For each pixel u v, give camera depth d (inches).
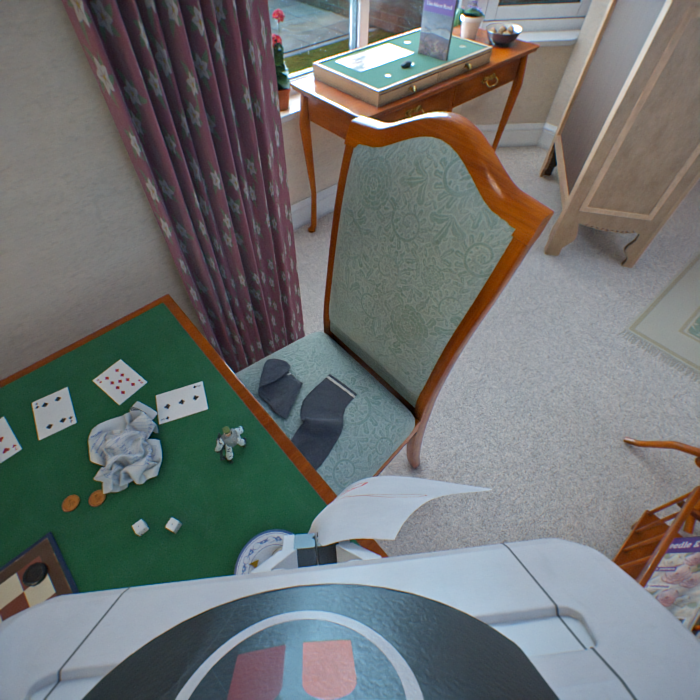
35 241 33.76
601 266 78.34
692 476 53.41
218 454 27.44
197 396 30.19
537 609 4.53
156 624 4.78
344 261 37.23
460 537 49.27
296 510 25.15
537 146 106.96
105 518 24.99
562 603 4.57
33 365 32.19
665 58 53.84
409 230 30.62
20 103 28.07
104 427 27.86
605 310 71.40
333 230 37.98
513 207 25.45
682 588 37.84
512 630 4.36
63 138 30.82
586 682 3.54
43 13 26.24
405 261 31.84
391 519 7.39
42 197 32.21
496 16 89.28
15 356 38.52
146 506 25.40
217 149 36.09
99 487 26.16
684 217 87.40
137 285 42.63
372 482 13.95
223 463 27.05
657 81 55.97
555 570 5.18
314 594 1.98
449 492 10.70
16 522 24.92
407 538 49.29
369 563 5.70
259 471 26.69
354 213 34.27
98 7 25.47
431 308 31.57
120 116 28.95
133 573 23.14
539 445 56.31
